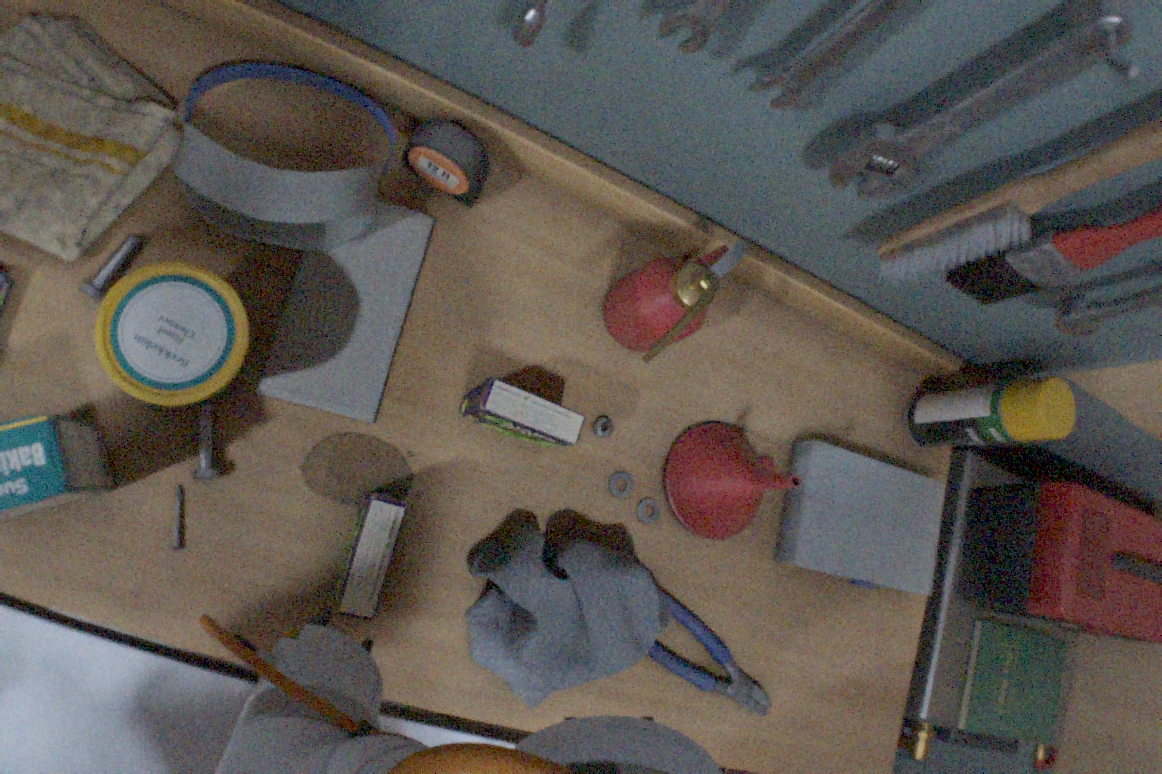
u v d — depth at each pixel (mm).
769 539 695
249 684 522
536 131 595
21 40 460
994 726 908
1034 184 407
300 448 532
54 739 459
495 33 478
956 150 452
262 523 514
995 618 957
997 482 992
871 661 728
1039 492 855
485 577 576
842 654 714
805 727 684
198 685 507
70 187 452
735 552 677
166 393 429
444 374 585
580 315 644
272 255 542
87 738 469
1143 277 507
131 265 499
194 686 505
